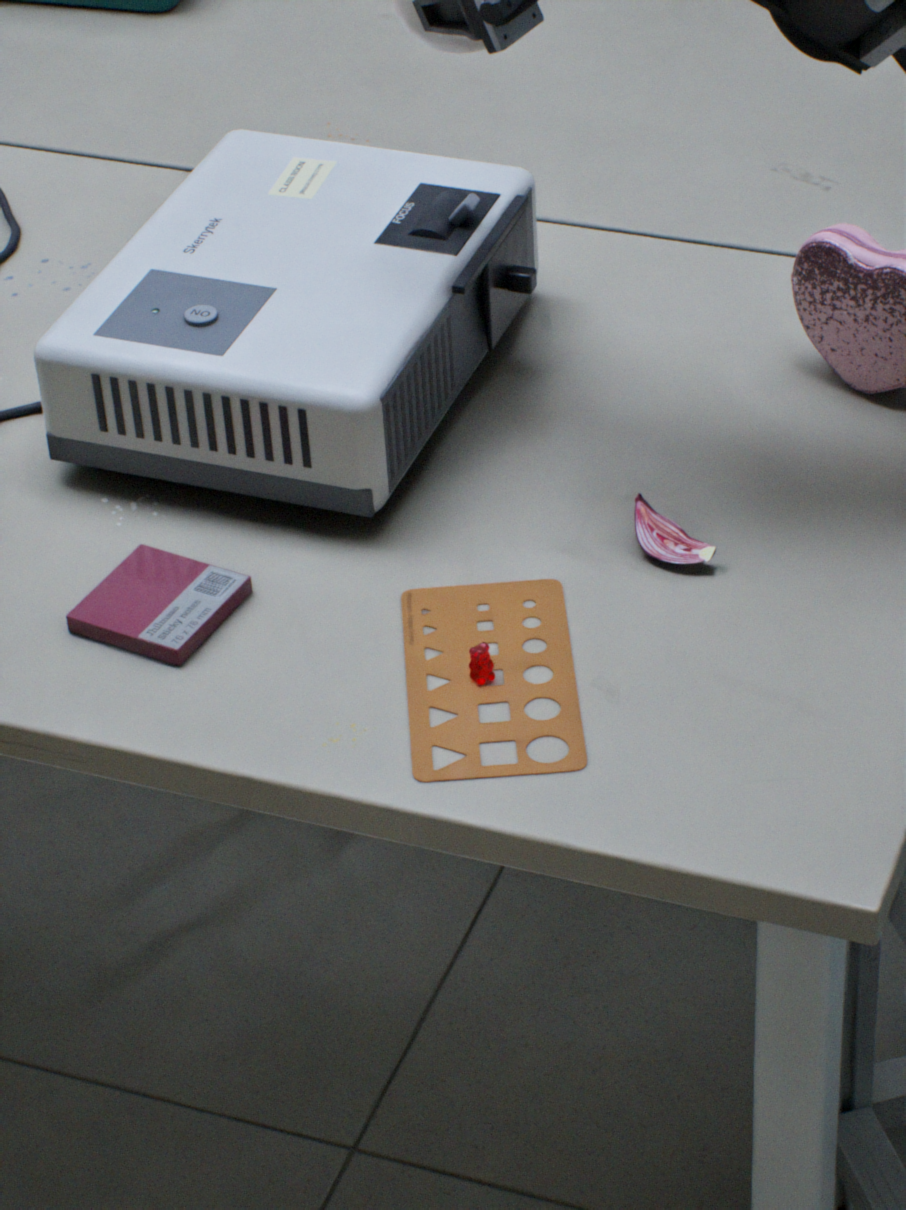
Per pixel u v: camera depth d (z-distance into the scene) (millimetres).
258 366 1600
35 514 1665
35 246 1923
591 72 2088
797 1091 1497
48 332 1645
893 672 1503
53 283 1881
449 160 1785
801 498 1636
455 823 1427
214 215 1744
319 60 2129
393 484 1625
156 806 2574
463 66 2108
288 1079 2292
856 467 1658
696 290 1829
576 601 1568
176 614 1558
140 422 1635
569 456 1683
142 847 2530
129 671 1539
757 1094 1510
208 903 2466
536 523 1630
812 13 1477
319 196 1756
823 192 1924
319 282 1671
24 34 2193
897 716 1473
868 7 1463
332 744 1479
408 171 1776
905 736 1460
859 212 1900
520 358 1775
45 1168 2230
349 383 1580
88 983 2394
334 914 2446
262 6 2210
